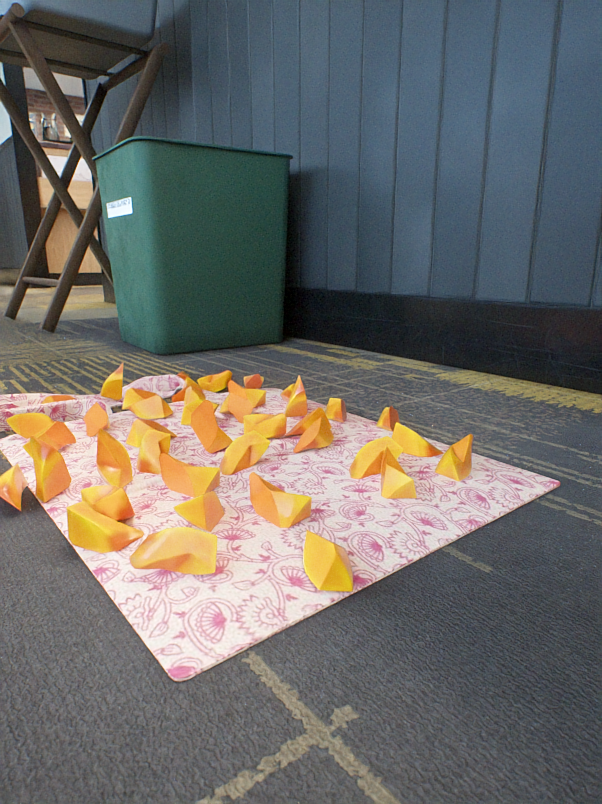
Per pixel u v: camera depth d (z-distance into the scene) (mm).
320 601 305
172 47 1570
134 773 207
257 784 202
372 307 1096
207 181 1039
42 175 3335
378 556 347
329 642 277
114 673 257
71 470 478
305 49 1139
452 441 578
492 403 728
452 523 390
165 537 319
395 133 992
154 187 986
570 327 788
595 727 227
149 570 330
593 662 263
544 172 791
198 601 299
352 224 1118
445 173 923
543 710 235
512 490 444
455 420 652
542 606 305
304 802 196
